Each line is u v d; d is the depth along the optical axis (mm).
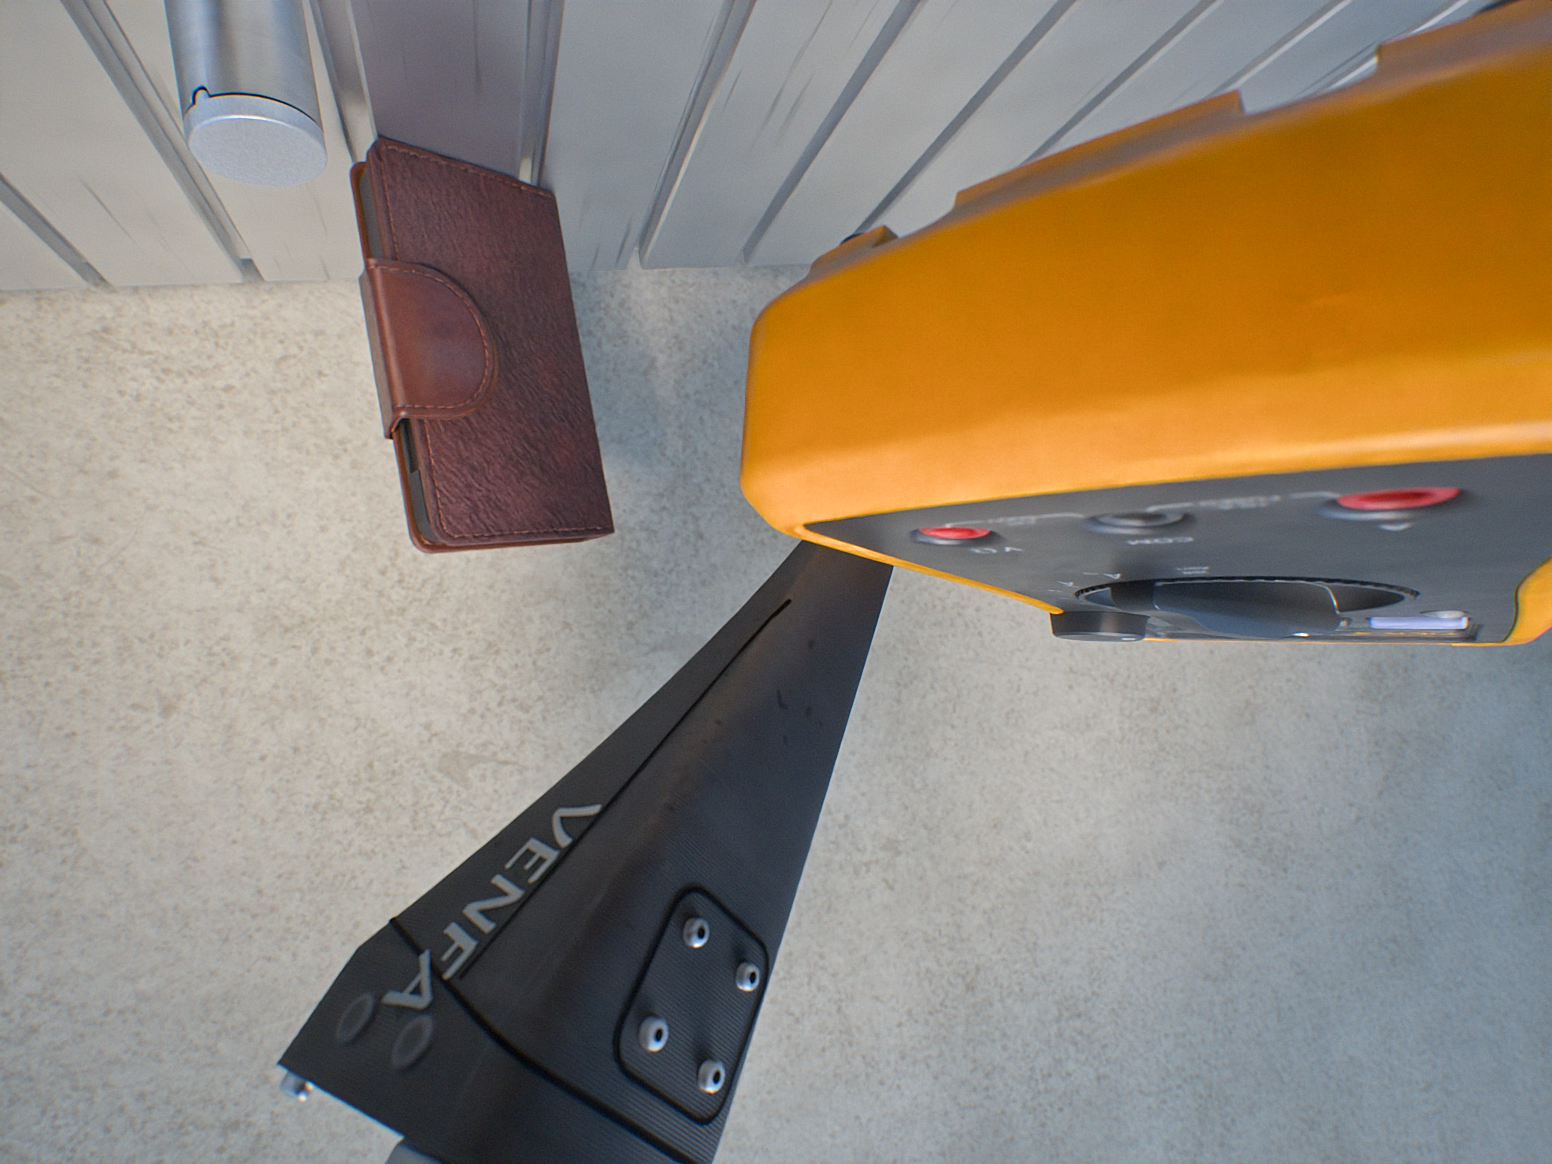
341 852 462
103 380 447
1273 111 59
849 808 570
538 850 84
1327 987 703
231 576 458
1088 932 626
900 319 76
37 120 258
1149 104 372
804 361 84
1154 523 84
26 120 257
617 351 548
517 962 72
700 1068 79
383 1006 77
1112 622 157
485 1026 67
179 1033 427
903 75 317
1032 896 613
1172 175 61
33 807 417
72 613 431
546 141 317
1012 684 627
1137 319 61
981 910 597
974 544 99
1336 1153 686
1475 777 797
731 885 87
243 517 463
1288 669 727
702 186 371
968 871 597
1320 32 340
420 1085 66
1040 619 642
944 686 606
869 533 95
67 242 345
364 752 471
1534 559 85
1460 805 785
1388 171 53
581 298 544
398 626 484
